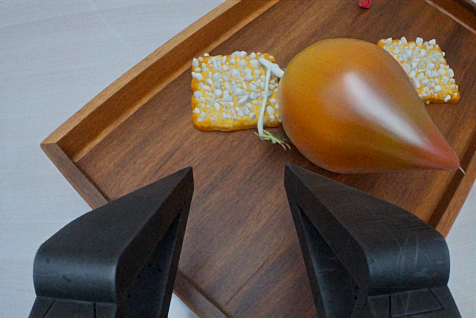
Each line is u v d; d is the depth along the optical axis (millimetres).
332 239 92
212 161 204
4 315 194
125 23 310
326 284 106
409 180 197
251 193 195
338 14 261
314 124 160
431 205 190
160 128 214
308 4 265
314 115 159
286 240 183
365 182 197
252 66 224
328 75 155
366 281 70
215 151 206
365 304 71
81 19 315
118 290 72
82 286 70
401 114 144
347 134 153
